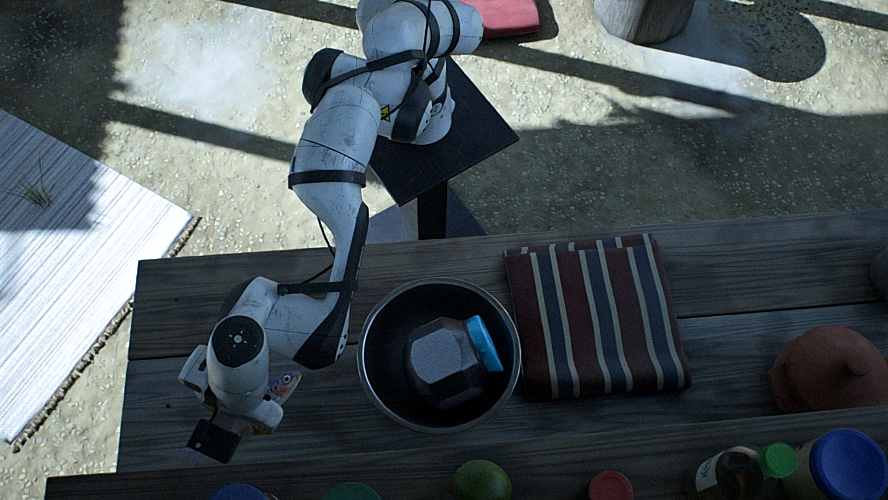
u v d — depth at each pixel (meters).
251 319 1.009
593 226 2.534
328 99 1.098
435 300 1.452
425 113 1.192
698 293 1.538
